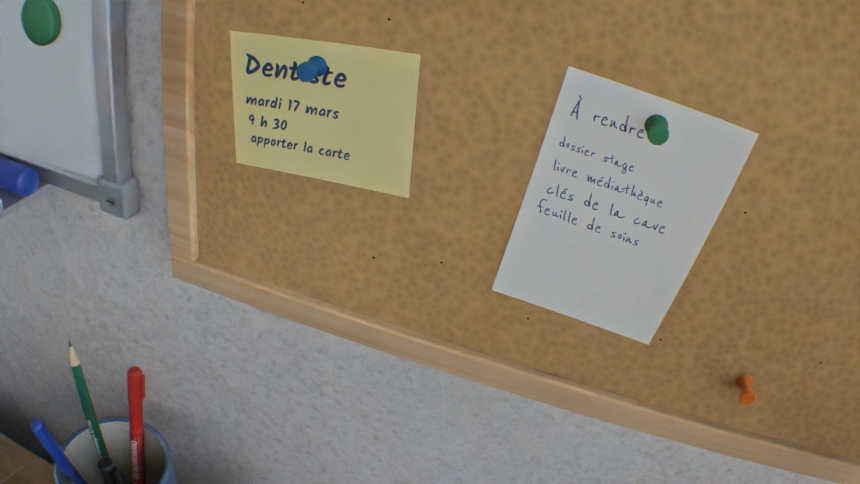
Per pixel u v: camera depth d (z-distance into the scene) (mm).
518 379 286
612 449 316
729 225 226
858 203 206
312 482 408
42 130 307
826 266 221
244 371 368
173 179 286
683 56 201
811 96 194
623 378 275
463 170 247
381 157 253
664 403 276
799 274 226
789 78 193
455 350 289
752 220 222
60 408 476
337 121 251
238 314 344
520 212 248
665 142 217
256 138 266
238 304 340
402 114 241
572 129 225
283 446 396
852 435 255
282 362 354
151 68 279
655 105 212
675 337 257
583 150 228
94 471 389
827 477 265
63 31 271
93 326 397
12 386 491
